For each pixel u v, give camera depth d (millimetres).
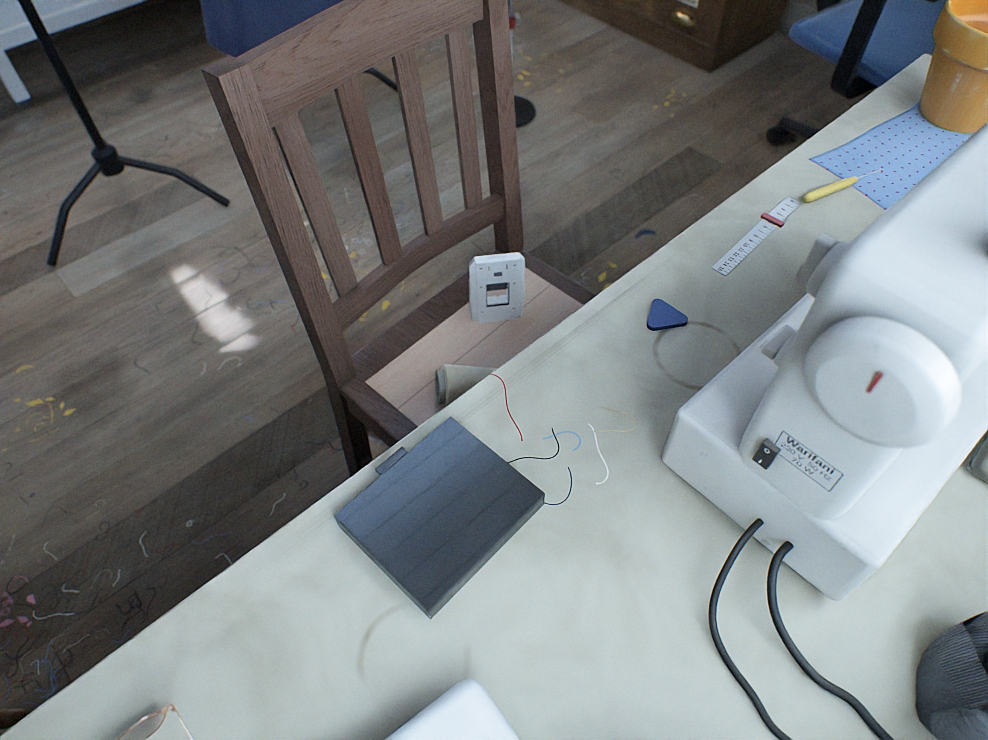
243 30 1790
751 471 499
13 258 1841
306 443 1490
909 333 329
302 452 1478
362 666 496
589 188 2007
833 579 495
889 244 348
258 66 704
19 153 2121
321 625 513
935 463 497
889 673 492
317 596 527
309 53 748
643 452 602
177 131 2186
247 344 1659
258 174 755
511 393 640
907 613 517
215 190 2010
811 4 2415
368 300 995
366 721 474
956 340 330
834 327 356
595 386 644
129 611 1276
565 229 1901
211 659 499
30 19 1531
